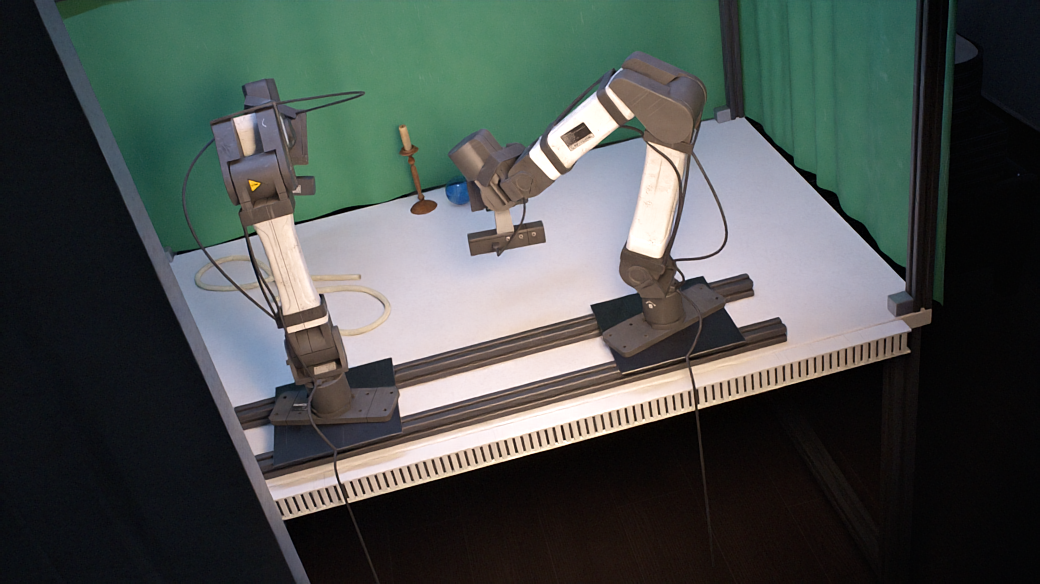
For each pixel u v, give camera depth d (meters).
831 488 2.125
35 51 0.703
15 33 0.696
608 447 2.675
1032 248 3.039
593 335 1.665
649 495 2.508
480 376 1.643
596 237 1.929
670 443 2.644
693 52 2.170
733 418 2.677
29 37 0.698
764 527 2.358
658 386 1.545
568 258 1.887
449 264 1.948
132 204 0.786
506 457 1.535
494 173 1.524
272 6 1.972
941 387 2.628
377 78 2.080
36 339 0.836
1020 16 3.536
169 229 2.174
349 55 2.038
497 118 2.164
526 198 1.684
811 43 1.822
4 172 0.749
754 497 2.439
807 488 2.431
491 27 2.062
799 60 1.875
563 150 1.462
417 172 2.112
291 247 1.459
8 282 0.803
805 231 1.813
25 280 0.800
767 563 2.273
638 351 1.558
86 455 0.912
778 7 1.923
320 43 2.018
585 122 1.424
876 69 1.574
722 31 2.134
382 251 2.038
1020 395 2.552
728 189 1.985
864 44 1.619
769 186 1.965
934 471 2.401
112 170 0.761
